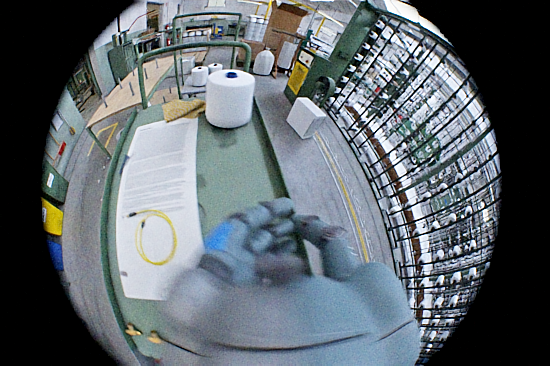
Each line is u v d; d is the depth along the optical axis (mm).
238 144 406
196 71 744
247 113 406
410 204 1129
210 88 291
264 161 405
